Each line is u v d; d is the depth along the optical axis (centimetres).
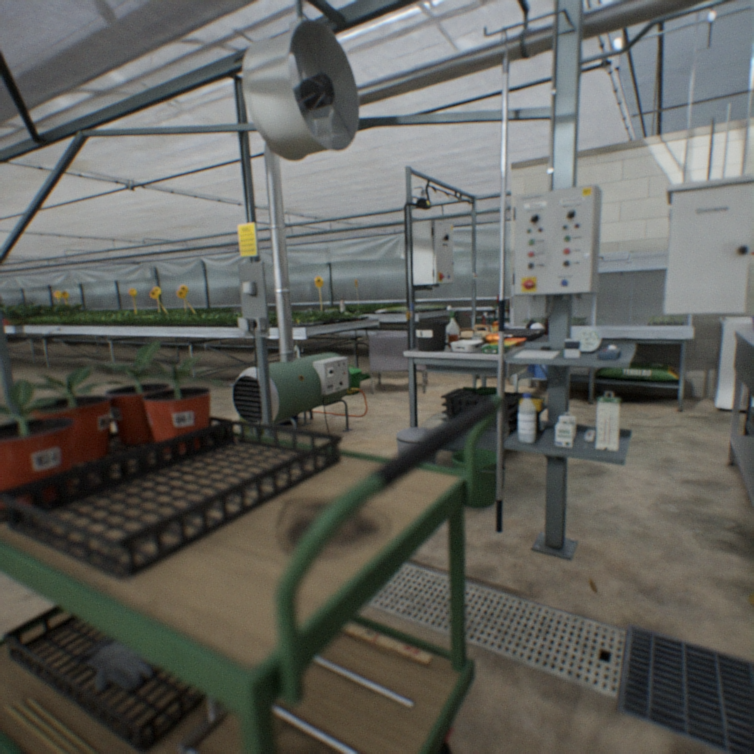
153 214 861.9
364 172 620.2
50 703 114.3
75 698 112.4
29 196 691.1
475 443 103.6
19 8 257.1
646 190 498.3
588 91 387.1
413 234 310.0
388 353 572.9
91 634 136.9
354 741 100.9
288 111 198.8
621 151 504.1
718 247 151.7
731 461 320.3
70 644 133.4
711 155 466.5
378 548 81.6
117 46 296.1
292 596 53.7
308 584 72.3
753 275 465.1
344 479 112.5
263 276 300.4
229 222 981.4
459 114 214.9
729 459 320.2
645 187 498.3
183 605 68.7
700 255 154.4
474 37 301.1
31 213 426.3
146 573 77.2
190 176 607.6
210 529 89.0
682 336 439.4
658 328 446.6
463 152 548.7
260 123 208.3
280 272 378.3
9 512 93.2
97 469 109.4
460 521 110.4
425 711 107.3
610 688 147.7
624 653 170.8
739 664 157.5
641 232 506.8
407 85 267.4
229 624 64.3
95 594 70.3
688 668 156.8
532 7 269.0
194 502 102.3
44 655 129.8
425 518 89.8
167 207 798.9
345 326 635.2
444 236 313.8
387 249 1287.5
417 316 816.8
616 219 516.7
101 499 107.0
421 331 304.2
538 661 158.9
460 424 76.4
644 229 504.9
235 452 135.6
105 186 642.6
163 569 78.1
